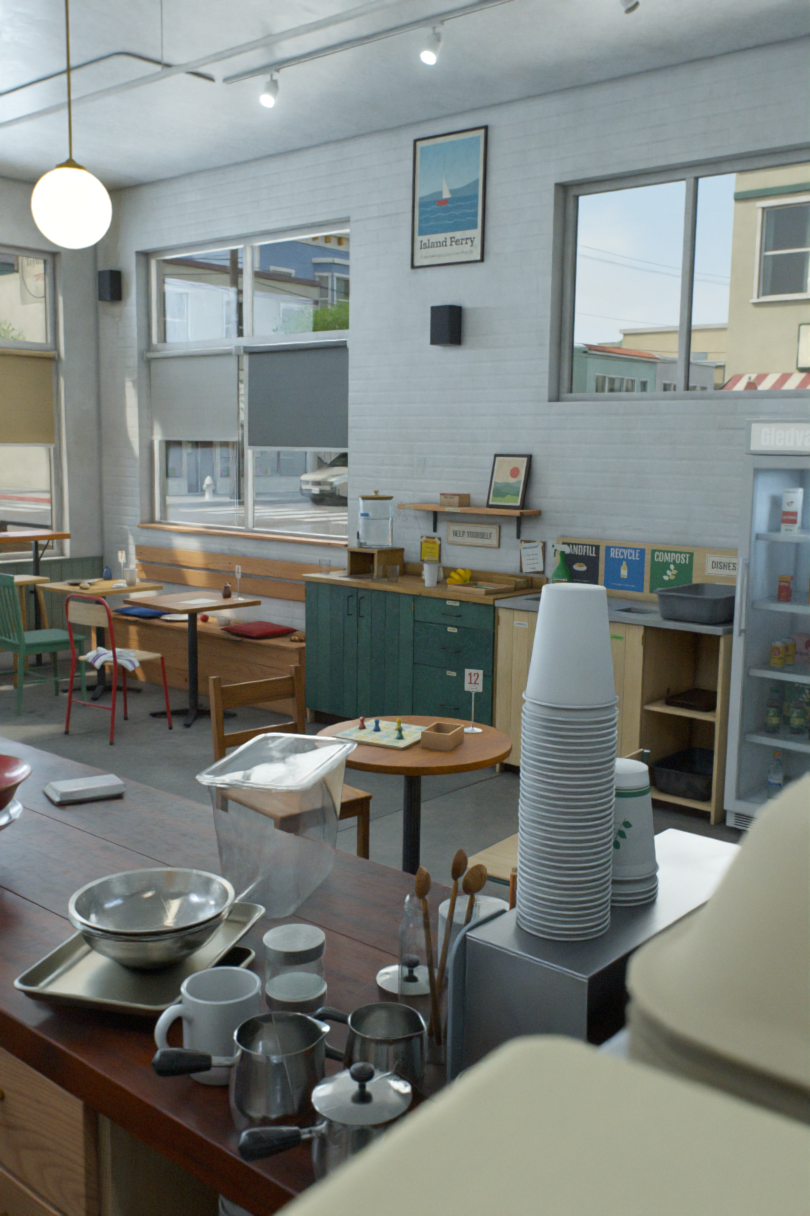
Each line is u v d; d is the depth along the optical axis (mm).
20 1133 1315
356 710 6709
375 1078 1027
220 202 7774
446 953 1249
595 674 1072
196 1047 1156
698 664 5764
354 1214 141
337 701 6805
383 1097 998
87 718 7044
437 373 6693
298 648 7082
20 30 5208
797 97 5183
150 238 8302
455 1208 143
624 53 5392
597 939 1105
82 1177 1234
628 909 1178
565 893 1092
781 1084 204
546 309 6163
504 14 4927
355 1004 1334
